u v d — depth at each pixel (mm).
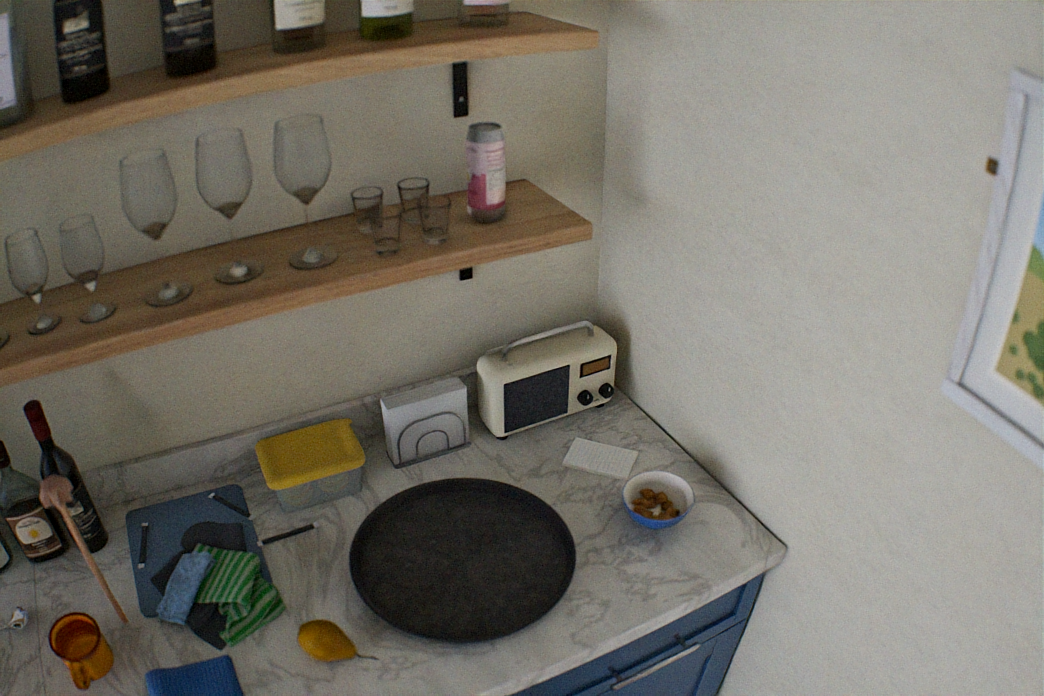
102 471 1175
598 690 1128
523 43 977
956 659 816
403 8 948
